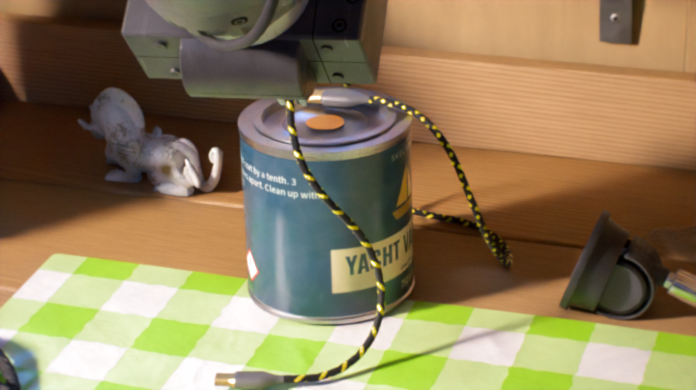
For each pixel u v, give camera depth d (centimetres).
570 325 109.1
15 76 143.3
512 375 104.2
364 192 106.7
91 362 107.2
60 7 142.6
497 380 103.8
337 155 105.1
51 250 120.8
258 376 103.3
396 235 109.6
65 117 141.1
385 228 108.6
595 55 129.6
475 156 131.6
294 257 108.3
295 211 107.0
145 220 124.3
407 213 110.4
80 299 114.3
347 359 106.4
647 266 107.7
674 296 108.2
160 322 111.3
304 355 107.1
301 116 111.2
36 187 129.7
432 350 107.0
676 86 125.4
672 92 125.7
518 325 109.3
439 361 105.8
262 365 106.3
